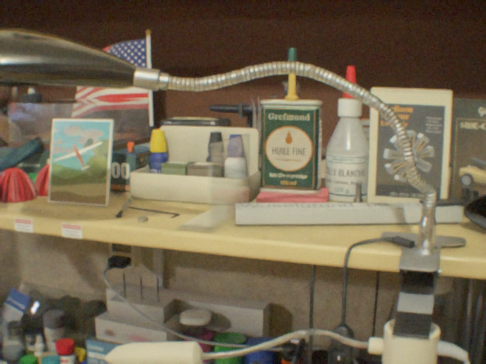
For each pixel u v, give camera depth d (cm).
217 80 50.0
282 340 51.9
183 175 75.5
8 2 114.3
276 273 107.3
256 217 64.0
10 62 45.4
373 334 100.9
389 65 94.4
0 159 80.0
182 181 74.8
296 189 71.7
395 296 101.3
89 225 65.6
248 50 101.1
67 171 73.9
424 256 52.5
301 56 98.5
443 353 49.4
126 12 106.7
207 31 102.7
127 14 106.7
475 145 71.7
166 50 105.6
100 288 119.6
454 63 91.1
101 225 65.1
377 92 70.8
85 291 120.9
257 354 98.1
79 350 113.6
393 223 65.0
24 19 113.7
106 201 72.5
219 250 61.2
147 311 103.1
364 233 61.8
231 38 101.6
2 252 126.2
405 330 49.0
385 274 101.2
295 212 64.0
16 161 80.7
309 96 99.3
